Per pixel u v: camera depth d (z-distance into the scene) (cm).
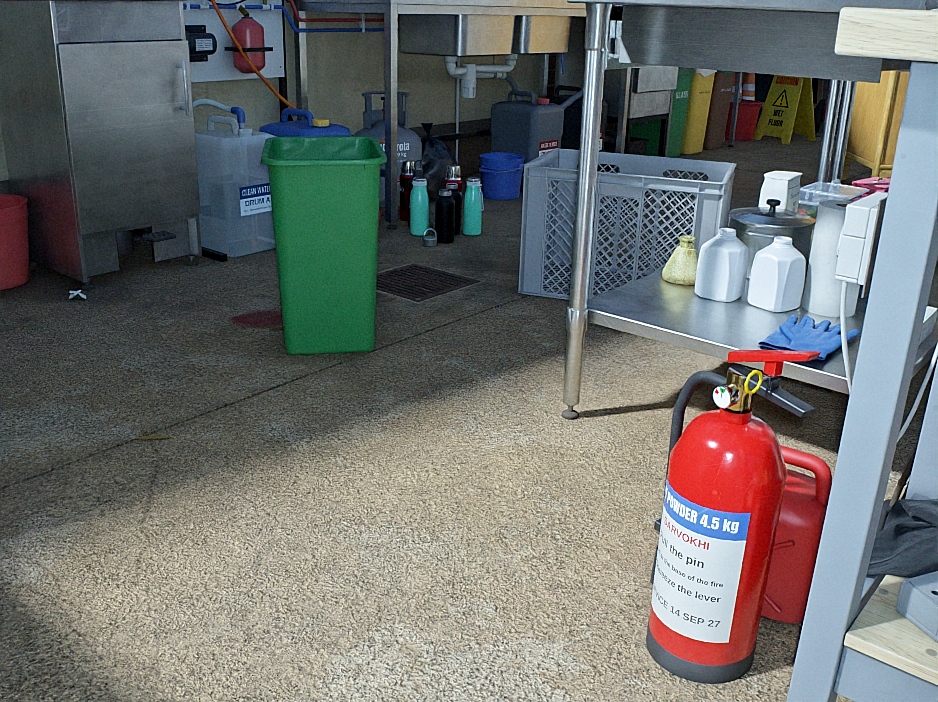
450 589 138.7
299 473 171.5
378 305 266.9
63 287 276.6
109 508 157.8
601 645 127.1
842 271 126.6
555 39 415.2
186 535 150.6
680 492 114.0
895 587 100.2
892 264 79.9
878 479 86.0
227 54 338.2
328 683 118.6
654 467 177.1
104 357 223.8
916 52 68.9
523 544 150.8
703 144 581.9
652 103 490.3
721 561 113.0
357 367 221.7
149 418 192.1
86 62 253.0
